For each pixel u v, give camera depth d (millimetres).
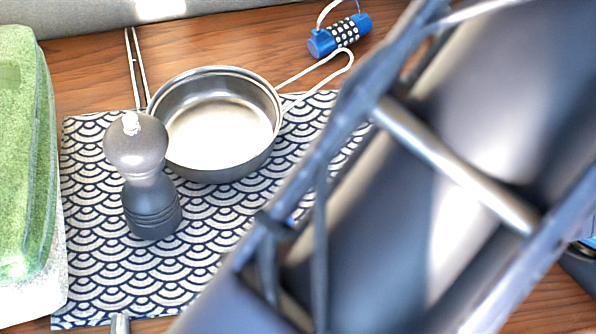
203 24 1101
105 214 956
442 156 315
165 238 939
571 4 304
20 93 900
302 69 1058
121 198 916
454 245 320
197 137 1006
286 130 1008
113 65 1072
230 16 1107
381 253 323
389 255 323
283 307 332
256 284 335
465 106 315
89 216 955
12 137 871
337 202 340
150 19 1107
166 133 861
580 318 876
